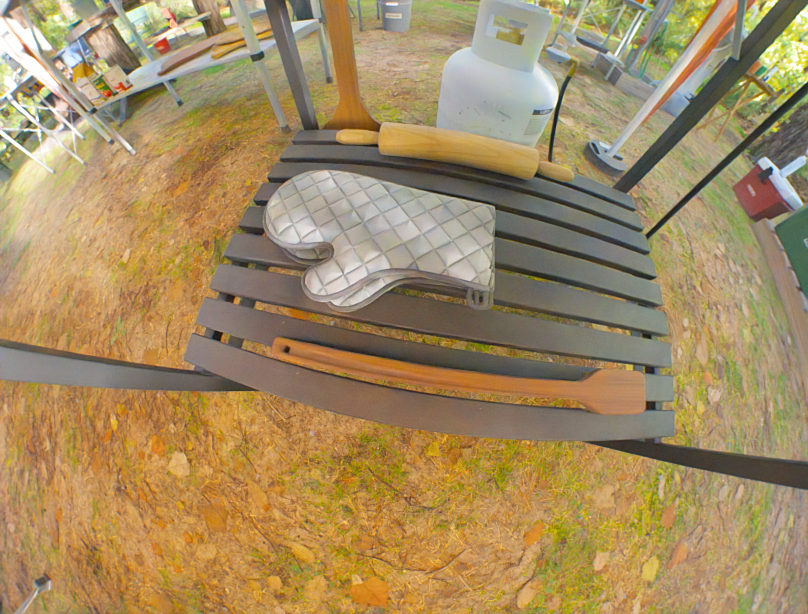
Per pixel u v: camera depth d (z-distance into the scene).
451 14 1.733
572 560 0.322
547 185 0.360
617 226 0.338
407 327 0.272
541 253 0.310
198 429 0.413
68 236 0.619
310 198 0.266
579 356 0.266
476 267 0.237
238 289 0.284
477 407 0.242
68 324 0.473
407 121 0.772
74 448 0.341
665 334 0.272
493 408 0.241
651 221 0.659
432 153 0.336
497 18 1.826
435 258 0.240
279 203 0.264
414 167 0.367
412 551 0.347
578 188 0.371
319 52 1.129
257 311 0.274
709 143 1.129
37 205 0.749
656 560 0.287
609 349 0.263
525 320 0.276
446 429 0.234
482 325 0.273
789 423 0.357
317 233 0.251
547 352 0.270
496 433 0.232
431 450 0.423
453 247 0.244
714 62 0.725
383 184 0.274
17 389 0.360
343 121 0.457
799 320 0.470
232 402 0.442
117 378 0.142
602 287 0.296
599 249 0.318
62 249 0.591
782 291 0.570
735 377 0.451
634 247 0.329
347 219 0.254
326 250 0.276
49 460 0.307
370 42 1.189
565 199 0.351
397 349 0.263
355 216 0.256
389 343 0.265
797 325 0.478
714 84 0.144
